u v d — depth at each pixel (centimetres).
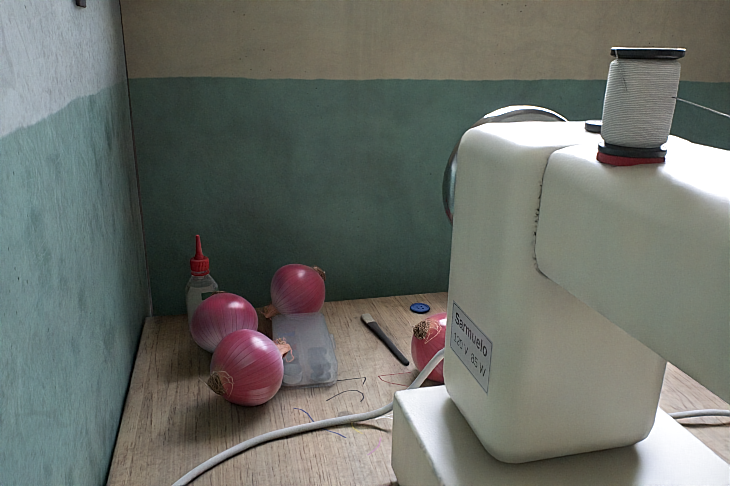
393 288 87.7
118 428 52.4
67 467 36.4
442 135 81.9
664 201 21.7
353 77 76.6
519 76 82.0
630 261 23.3
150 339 65.9
